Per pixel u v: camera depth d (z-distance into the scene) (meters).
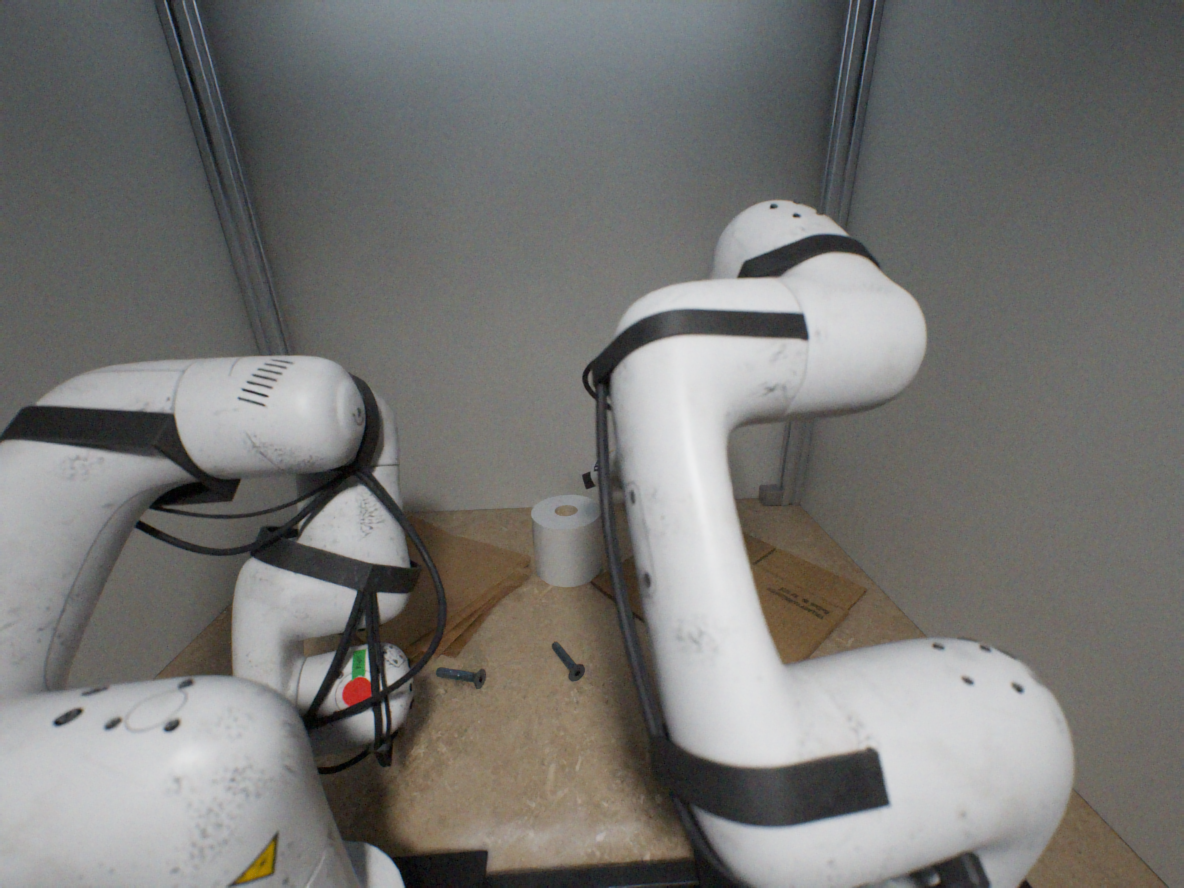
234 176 0.734
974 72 0.539
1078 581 0.446
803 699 0.180
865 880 0.165
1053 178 0.456
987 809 0.170
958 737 0.176
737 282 0.230
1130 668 0.406
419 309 0.856
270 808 0.195
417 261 0.825
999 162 0.512
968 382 0.563
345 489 0.357
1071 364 0.445
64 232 0.521
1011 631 0.519
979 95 0.534
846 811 0.159
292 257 0.813
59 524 0.242
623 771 0.484
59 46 0.523
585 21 0.708
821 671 0.201
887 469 0.718
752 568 0.790
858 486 0.794
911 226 0.648
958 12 0.558
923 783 0.167
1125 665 0.410
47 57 0.510
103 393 0.261
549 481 1.004
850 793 0.161
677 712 0.186
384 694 0.327
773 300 0.221
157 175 0.641
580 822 0.440
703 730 0.174
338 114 0.738
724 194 0.808
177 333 0.664
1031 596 0.494
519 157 0.772
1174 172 0.364
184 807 0.173
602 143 0.770
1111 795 0.425
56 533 0.241
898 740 0.174
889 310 0.231
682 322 0.206
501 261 0.832
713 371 0.205
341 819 0.447
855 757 0.165
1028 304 0.485
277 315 0.834
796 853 0.159
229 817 0.181
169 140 0.663
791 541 0.880
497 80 0.731
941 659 0.203
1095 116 0.417
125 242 0.592
